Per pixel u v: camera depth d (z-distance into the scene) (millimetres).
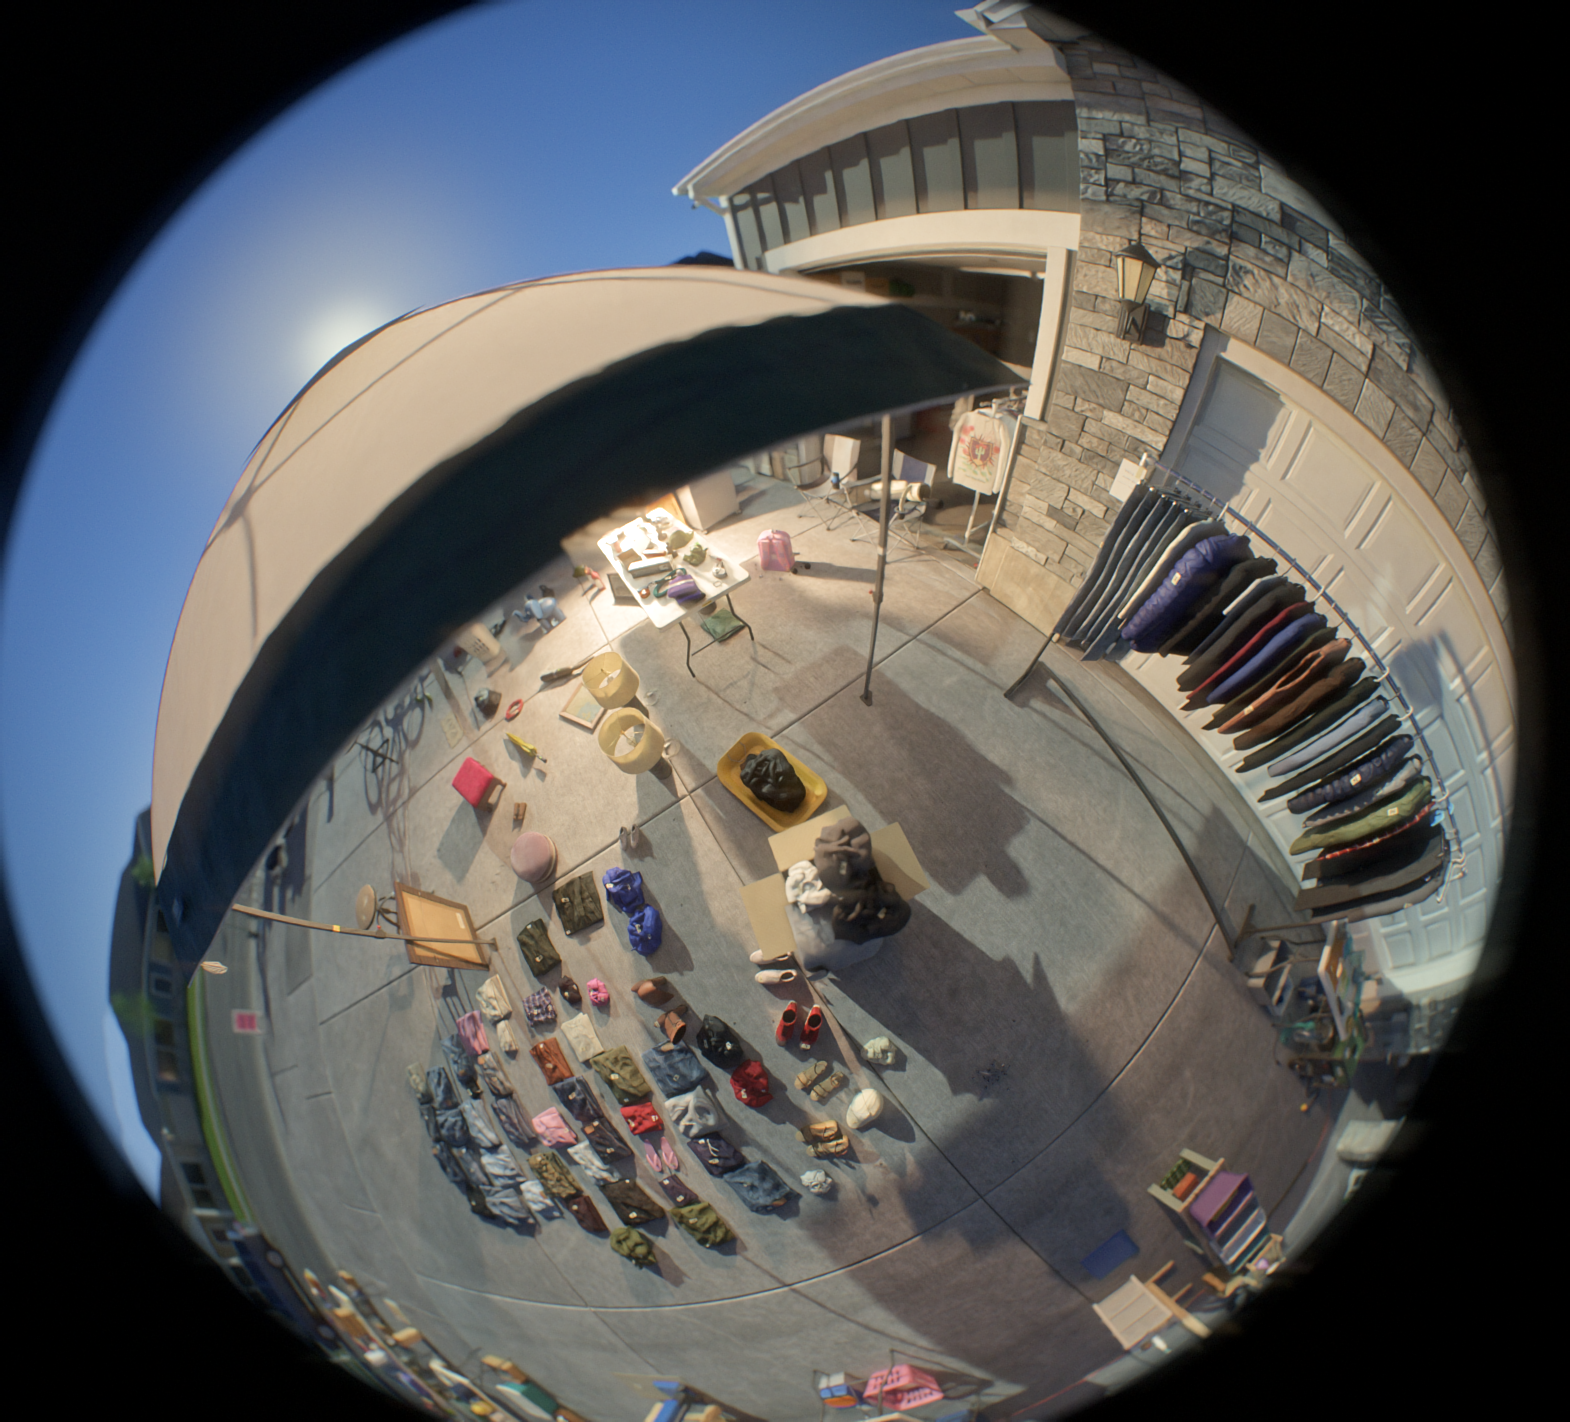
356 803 3227
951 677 2472
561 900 2145
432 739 3392
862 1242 700
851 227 1201
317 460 496
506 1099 1383
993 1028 1306
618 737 2276
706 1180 1087
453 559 465
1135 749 1822
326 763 411
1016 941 1521
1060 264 607
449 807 2816
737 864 2126
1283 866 872
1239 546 568
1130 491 941
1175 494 762
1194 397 575
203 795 296
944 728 2288
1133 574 1083
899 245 1146
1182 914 1185
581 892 2166
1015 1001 1348
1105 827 1661
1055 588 2142
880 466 4420
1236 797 1326
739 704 2723
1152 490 800
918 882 1526
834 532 3652
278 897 2706
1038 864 1699
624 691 2363
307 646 406
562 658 3479
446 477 456
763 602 3251
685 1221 881
